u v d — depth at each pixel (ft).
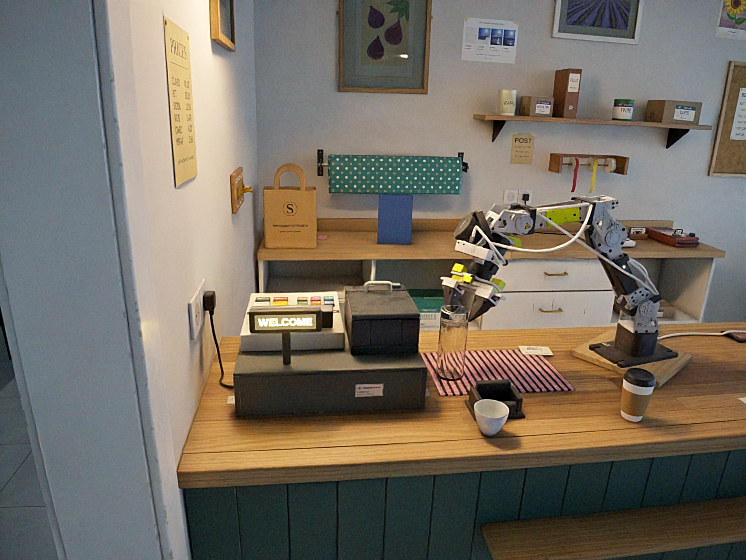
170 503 2.736
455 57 8.932
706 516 3.696
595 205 4.038
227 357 4.512
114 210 2.143
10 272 2.144
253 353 3.826
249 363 3.675
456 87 9.094
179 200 3.321
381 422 3.643
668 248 9.092
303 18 8.437
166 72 2.998
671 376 4.352
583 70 9.273
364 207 9.559
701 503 3.827
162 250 2.909
